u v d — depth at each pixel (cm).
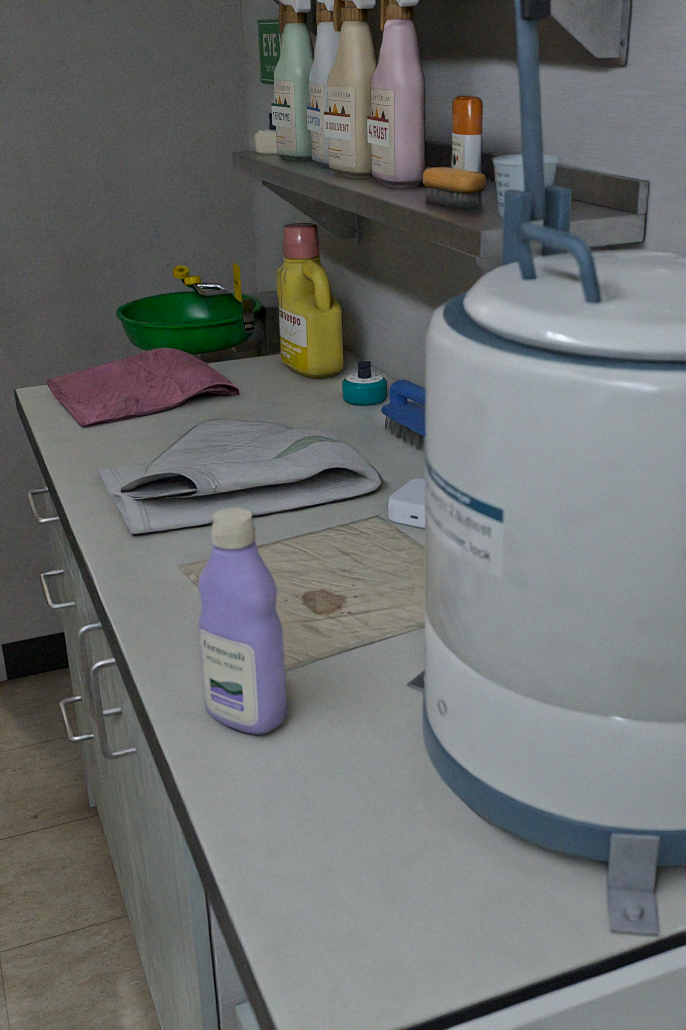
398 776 91.5
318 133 165.3
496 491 72.5
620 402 65.4
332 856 82.9
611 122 123.6
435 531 80.8
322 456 143.1
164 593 122.4
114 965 191.0
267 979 72.4
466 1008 70.0
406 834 84.9
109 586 124.4
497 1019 69.0
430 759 89.3
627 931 74.9
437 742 87.0
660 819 76.3
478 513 74.4
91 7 228.4
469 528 75.7
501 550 73.6
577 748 75.6
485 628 77.1
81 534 137.5
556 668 74.0
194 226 252.4
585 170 127.9
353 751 94.8
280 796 89.6
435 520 80.4
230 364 204.8
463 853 82.8
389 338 193.2
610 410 65.7
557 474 68.9
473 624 78.1
